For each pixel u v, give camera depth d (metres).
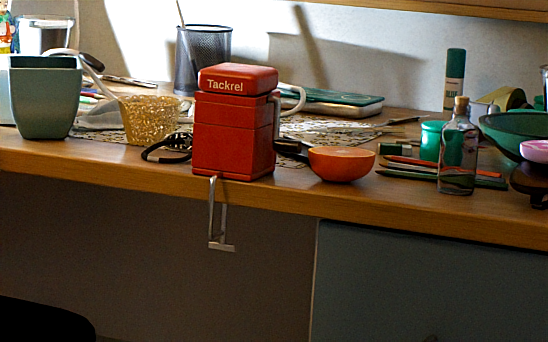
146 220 2.392
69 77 1.852
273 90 1.722
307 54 2.258
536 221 1.535
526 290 1.556
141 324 2.424
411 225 1.596
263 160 1.705
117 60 2.418
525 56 2.095
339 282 1.660
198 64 2.221
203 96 1.695
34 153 1.817
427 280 1.609
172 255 2.378
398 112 2.153
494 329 1.579
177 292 2.383
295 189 1.658
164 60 2.377
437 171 1.739
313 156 1.685
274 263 2.293
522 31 2.092
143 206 2.391
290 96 2.137
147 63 2.393
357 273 1.648
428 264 1.606
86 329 2.138
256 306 2.319
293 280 2.282
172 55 2.369
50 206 2.476
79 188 2.443
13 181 2.504
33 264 2.509
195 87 2.304
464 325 1.595
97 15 2.424
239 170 1.687
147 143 1.859
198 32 2.212
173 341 2.400
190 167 1.752
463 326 1.596
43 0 2.469
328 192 1.643
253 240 2.305
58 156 1.801
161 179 1.737
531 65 2.093
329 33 2.235
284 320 2.299
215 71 1.686
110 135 1.924
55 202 2.470
